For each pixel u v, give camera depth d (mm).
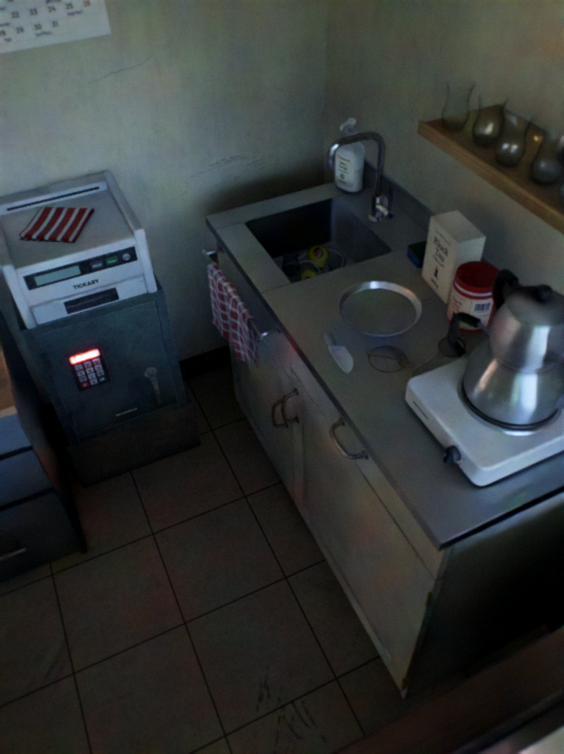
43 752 1622
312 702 1686
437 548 1064
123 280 1685
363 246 1782
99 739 1639
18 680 1749
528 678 866
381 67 1662
